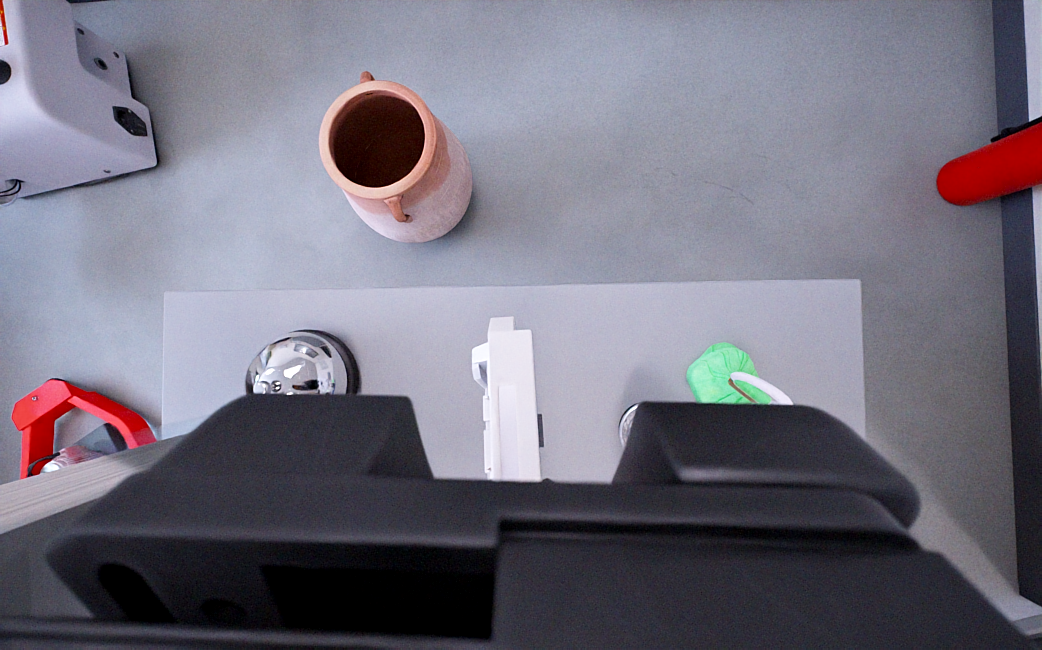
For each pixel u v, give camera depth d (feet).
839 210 3.939
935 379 3.832
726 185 4.022
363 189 2.932
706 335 0.978
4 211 4.586
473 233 4.191
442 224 3.579
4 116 3.379
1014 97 3.717
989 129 3.862
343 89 4.338
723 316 0.977
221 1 4.469
